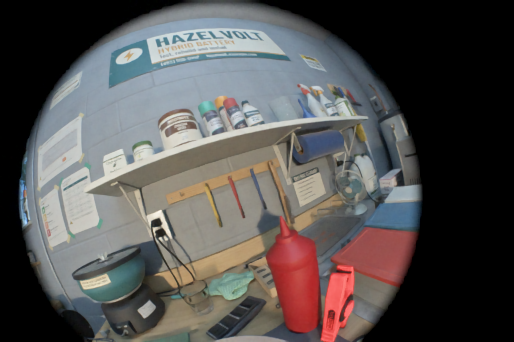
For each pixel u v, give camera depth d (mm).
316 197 707
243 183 651
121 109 568
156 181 590
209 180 603
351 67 915
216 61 660
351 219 518
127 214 563
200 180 620
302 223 667
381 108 837
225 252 601
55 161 487
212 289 475
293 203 687
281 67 739
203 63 646
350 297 138
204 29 658
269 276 444
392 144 704
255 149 666
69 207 504
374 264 160
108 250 538
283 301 202
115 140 562
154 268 571
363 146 841
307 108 744
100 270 269
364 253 204
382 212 279
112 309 285
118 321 272
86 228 520
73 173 516
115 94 561
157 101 600
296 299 184
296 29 847
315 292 182
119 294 294
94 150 541
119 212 557
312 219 679
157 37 598
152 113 595
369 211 493
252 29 738
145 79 590
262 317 283
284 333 207
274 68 725
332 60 906
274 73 720
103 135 551
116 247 546
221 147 469
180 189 605
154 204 585
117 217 554
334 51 956
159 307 379
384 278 118
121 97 567
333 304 137
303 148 548
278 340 179
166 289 553
